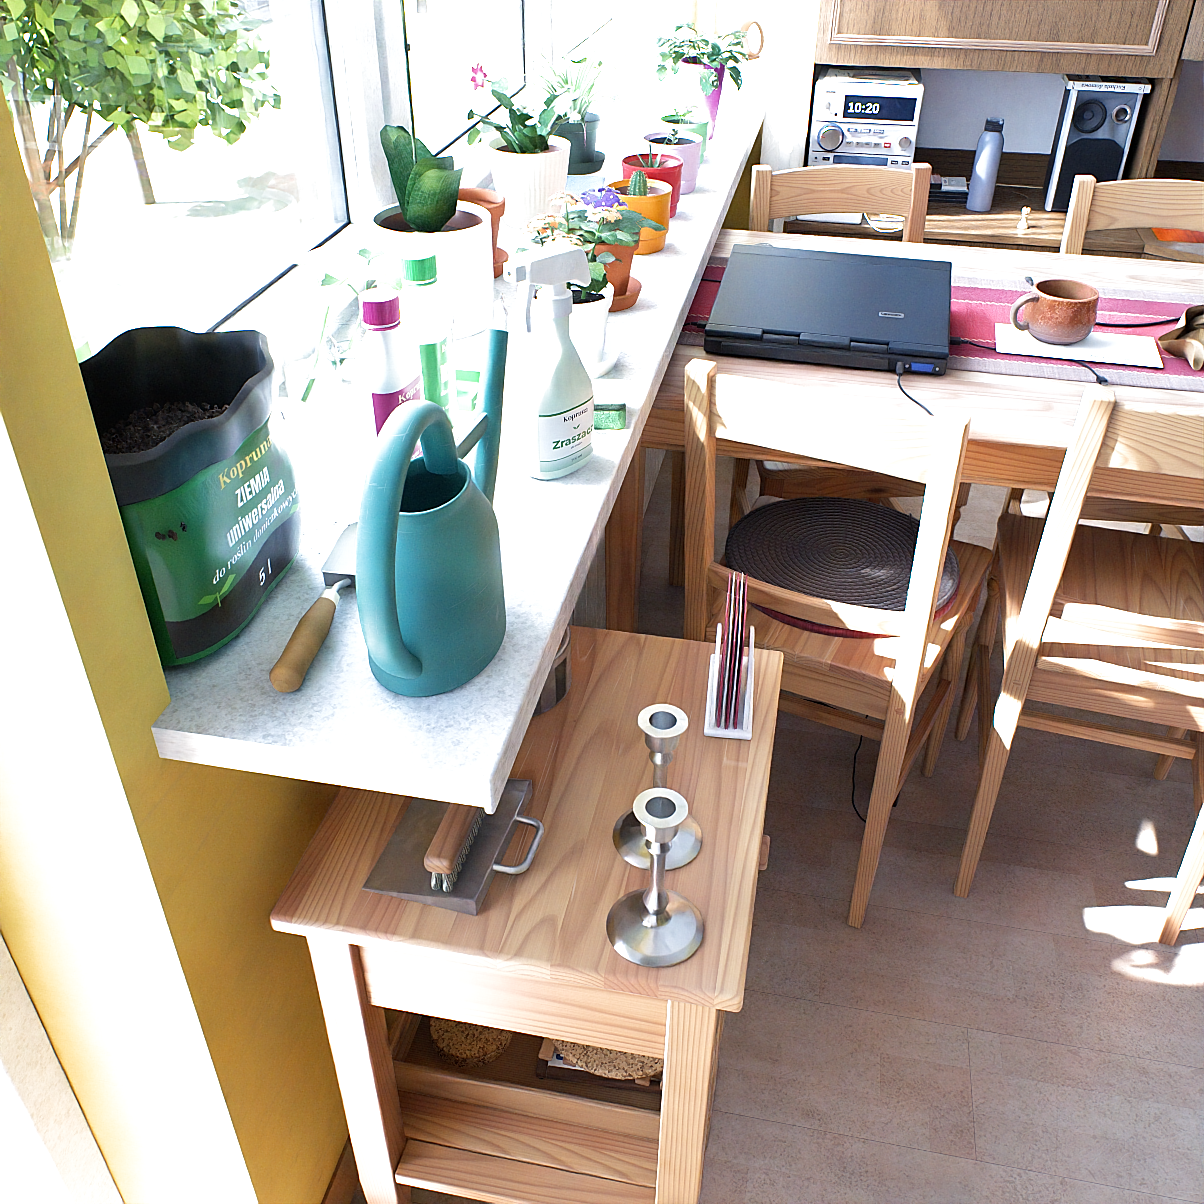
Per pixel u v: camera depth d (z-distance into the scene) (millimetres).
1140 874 1803
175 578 824
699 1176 1082
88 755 795
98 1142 1131
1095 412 1273
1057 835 1871
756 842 1025
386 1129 1156
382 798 1068
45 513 688
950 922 1724
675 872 995
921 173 2076
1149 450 1283
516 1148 1224
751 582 1496
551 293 1055
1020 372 1557
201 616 856
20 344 649
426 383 1132
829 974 1646
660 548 2589
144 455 774
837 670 1510
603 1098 1262
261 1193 1140
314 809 1157
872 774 1987
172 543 813
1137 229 2895
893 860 1825
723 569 1514
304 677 868
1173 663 1510
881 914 1735
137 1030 993
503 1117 1253
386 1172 1200
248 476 882
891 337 1555
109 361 933
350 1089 1120
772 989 1624
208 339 947
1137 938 1701
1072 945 1690
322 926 948
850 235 2935
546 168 1752
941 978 1641
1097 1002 1609
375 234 1385
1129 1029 1574
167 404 980
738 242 2023
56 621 727
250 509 892
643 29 3030
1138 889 1778
